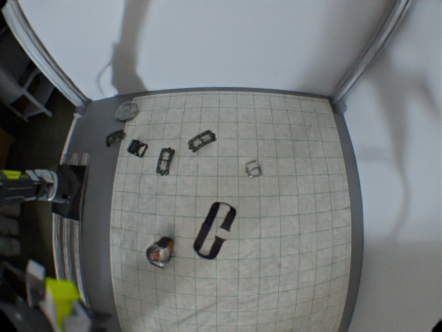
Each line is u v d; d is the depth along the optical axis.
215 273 0.356
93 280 0.321
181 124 0.491
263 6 0.260
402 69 0.202
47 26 0.156
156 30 0.314
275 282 0.344
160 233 0.388
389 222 0.276
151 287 0.335
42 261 0.846
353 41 0.290
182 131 0.483
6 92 0.627
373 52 0.266
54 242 0.329
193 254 0.372
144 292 0.327
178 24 0.307
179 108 0.511
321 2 0.215
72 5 0.150
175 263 0.362
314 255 0.364
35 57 0.200
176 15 0.281
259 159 0.455
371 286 0.259
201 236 0.385
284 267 0.358
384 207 0.307
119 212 0.402
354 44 0.298
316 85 0.496
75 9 0.167
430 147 0.159
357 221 0.389
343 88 0.444
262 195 0.422
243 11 0.278
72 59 0.317
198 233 0.387
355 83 0.401
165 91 0.538
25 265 0.729
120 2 0.209
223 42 0.369
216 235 0.389
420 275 0.105
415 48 0.130
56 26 0.178
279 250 0.374
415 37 0.112
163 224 0.396
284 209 0.410
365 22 0.216
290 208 0.410
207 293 0.336
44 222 1.022
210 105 0.513
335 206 0.407
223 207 0.413
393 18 0.136
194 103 0.517
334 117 0.508
